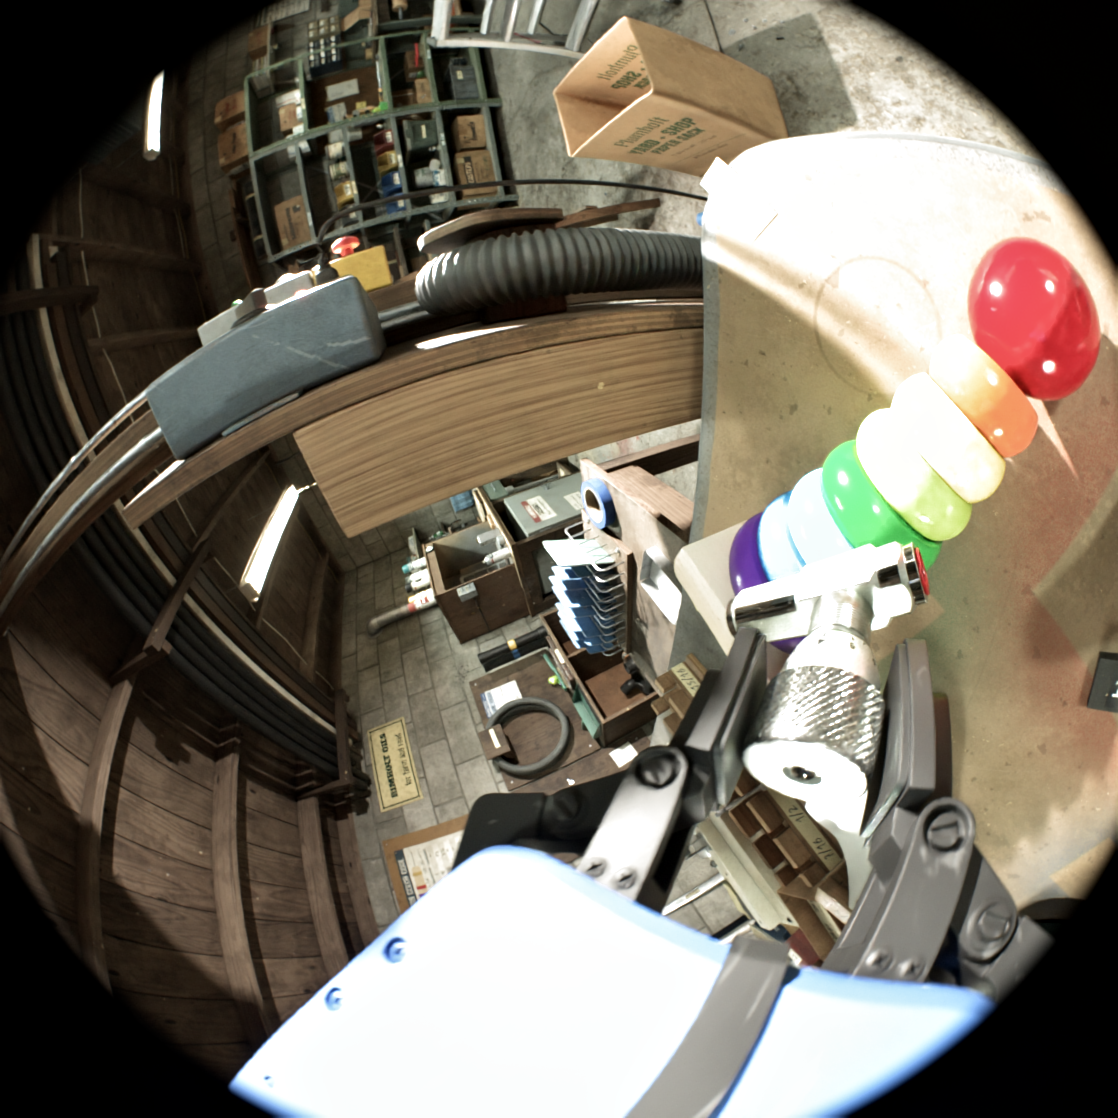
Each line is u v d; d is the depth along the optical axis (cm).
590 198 122.4
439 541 264.0
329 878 117.8
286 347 15.2
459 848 6.3
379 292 36.7
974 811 8.5
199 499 145.0
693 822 6.3
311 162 113.1
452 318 43.5
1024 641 6.9
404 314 38.0
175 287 105.3
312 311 14.8
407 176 157.1
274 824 108.4
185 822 60.3
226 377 14.1
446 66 89.5
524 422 24.0
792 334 15.0
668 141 50.6
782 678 7.0
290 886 89.8
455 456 23.3
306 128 76.0
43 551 17.8
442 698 218.5
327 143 107.1
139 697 67.4
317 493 281.0
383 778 176.1
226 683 95.0
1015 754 6.6
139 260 57.4
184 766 75.6
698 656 40.5
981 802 8.1
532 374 22.2
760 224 12.4
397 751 190.1
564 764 175.9
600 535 83.1
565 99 46.9
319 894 97.0
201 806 73.0
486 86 109.4
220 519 164.9
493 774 177.3
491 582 230.2
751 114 33.8
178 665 73.4
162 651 64.1
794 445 18.6
